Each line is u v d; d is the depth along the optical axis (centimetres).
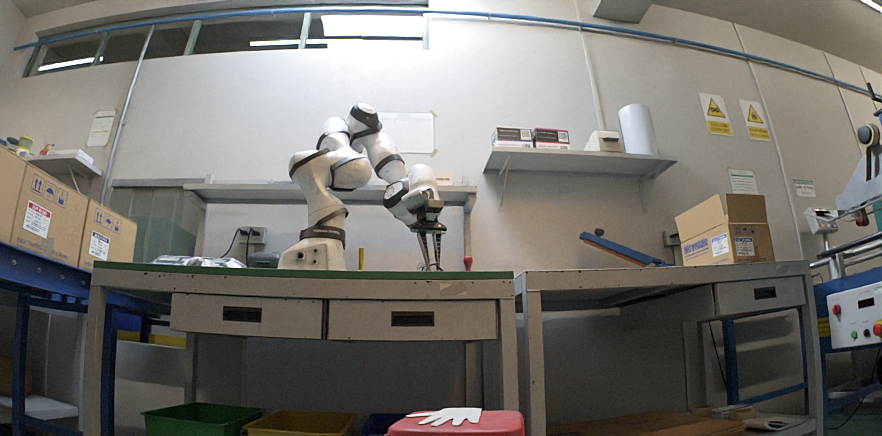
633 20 238.9
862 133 123.7
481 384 171.6
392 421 147.5
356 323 105.4
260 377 163.8
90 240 109.9
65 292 94.6
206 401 157.9
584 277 113.6
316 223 120.1
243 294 104.1
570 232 195.2
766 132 227.5
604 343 180.9
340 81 208.4
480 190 197.3
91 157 184.2
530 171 201.0
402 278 109.3
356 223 187.5
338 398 164.7
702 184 210.6
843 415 157.6
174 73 202.6
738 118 228.0
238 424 117.8
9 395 120.4
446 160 200.3
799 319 184.6
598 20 238.0
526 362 108.0
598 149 184.6
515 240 191.6
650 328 184.6
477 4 231.9
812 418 107.4
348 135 145.4
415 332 106.1
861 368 186.4
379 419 147.3
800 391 179.9
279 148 194.8
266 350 167.5
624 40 235.3
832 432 138.5
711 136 221.0
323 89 206.2
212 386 160.2
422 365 172.0
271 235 182.3
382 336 105.0
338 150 131.7
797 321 192.0
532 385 103.9
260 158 192.5
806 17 234.6
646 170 201.0
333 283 107.2
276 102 202.0
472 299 110.1
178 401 156.3
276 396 162.2
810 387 111.3
